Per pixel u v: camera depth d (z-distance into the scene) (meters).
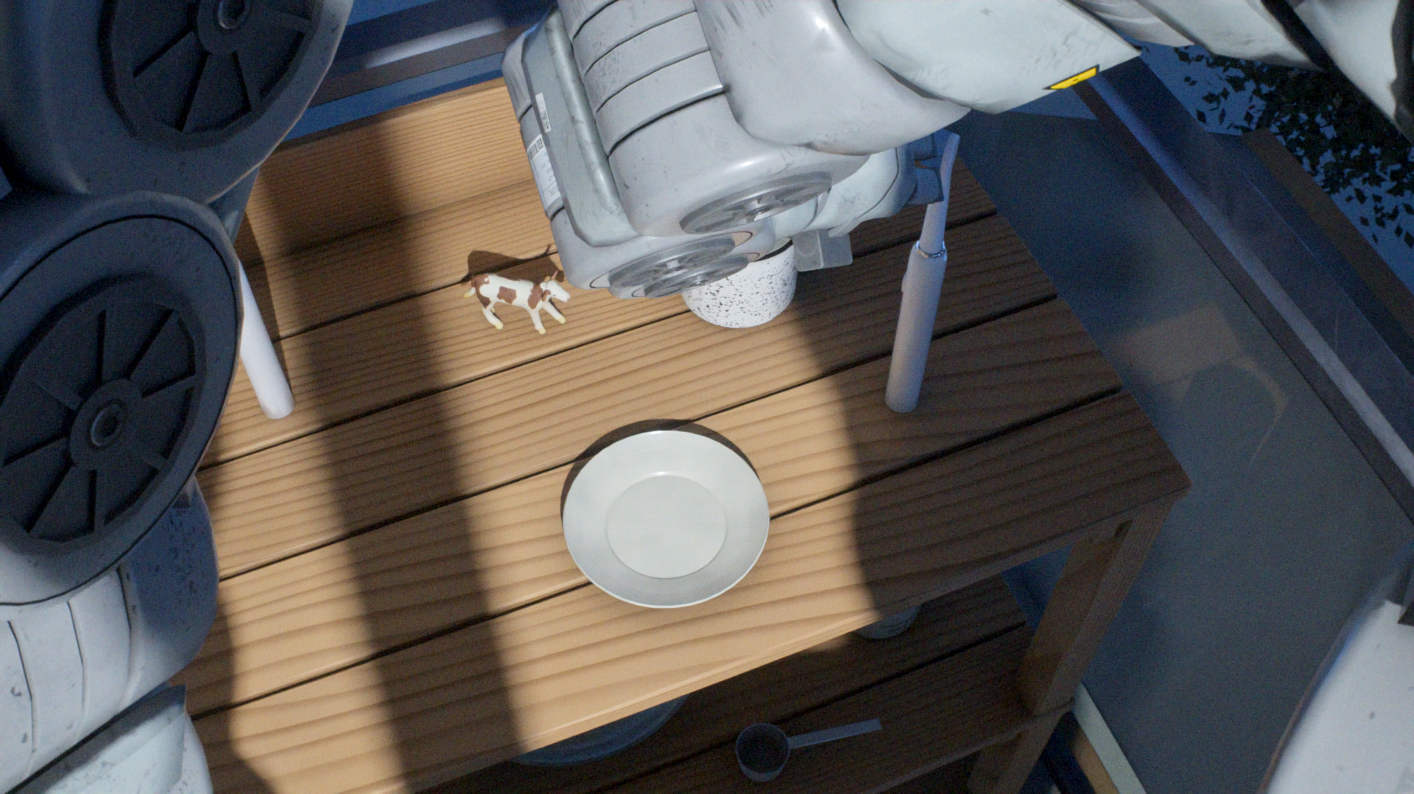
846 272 1.019
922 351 0.893
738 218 0.417
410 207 1.050
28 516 0.228
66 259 0.213
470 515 0.903
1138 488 0.908
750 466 0.922
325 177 0.993
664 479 0.910
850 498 0.907
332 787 0.794
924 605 1.261
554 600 0.866
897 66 0.343
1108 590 1.014
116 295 0.224
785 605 0.862
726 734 1.191
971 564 0.877
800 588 0.869
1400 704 0.229
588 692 0.830
